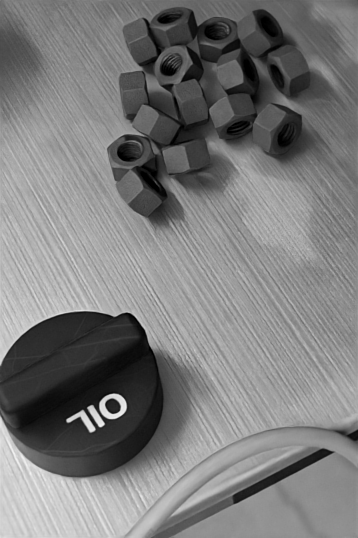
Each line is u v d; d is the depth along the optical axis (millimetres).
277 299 420
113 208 450
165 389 403
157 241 439
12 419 370
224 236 438
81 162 465
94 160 465
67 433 376
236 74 461
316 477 440
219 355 409
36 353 394
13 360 394
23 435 377
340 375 400
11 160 469
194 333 415
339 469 441
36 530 376
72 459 373
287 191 448
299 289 421
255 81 470
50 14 517
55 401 375
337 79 479
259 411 394
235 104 449
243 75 460
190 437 391
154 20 482
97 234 444
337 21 499
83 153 468
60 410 381
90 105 483
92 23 511
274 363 405
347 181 448
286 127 457
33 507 381
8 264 439
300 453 388
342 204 442
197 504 380
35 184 461
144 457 388
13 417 369
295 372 402
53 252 441
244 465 383
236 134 461
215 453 368
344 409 392
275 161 457
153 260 435
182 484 363
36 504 382
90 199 454
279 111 445
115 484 384
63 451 372
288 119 445
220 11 509
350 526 428
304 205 443
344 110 469
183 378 404
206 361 408
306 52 490
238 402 397
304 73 462
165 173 458
